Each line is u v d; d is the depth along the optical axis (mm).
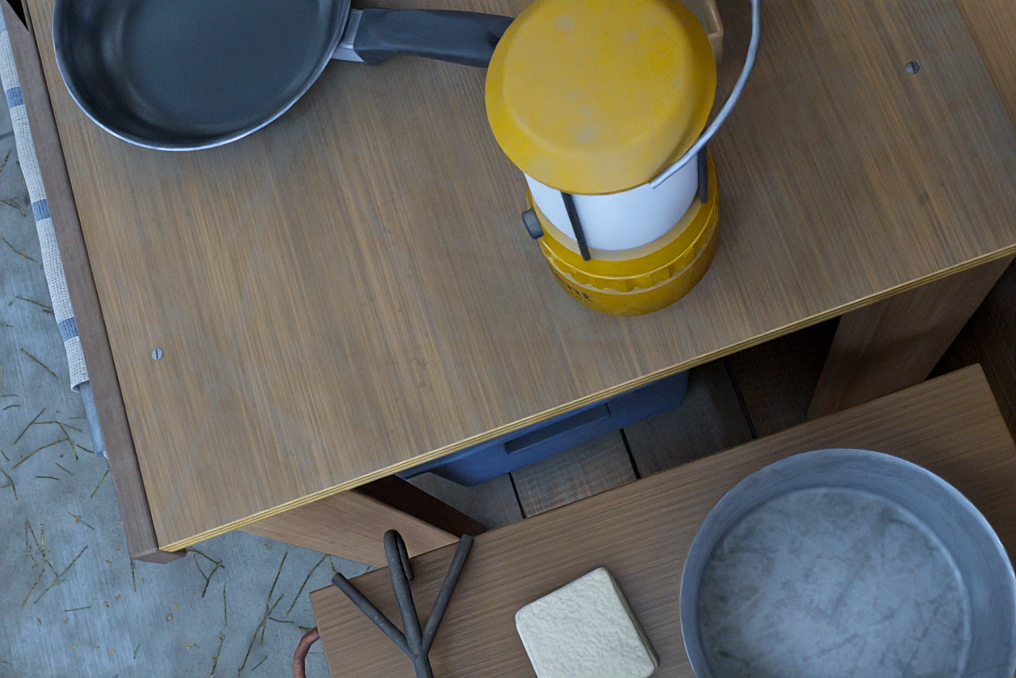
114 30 820
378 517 970
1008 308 880
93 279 796
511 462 1344
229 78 797
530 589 756
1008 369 929
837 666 706
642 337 710
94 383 779
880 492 711
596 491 1381
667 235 622
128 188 803
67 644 1696
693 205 622
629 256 625
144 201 798
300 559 1648
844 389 1063
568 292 715
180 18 814
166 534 749
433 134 763
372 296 751
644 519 749
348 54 763
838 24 722
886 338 909
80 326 789
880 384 1089
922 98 702
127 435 767
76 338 877
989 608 655
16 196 1858
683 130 515
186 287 779
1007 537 703
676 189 569
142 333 779
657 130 510
